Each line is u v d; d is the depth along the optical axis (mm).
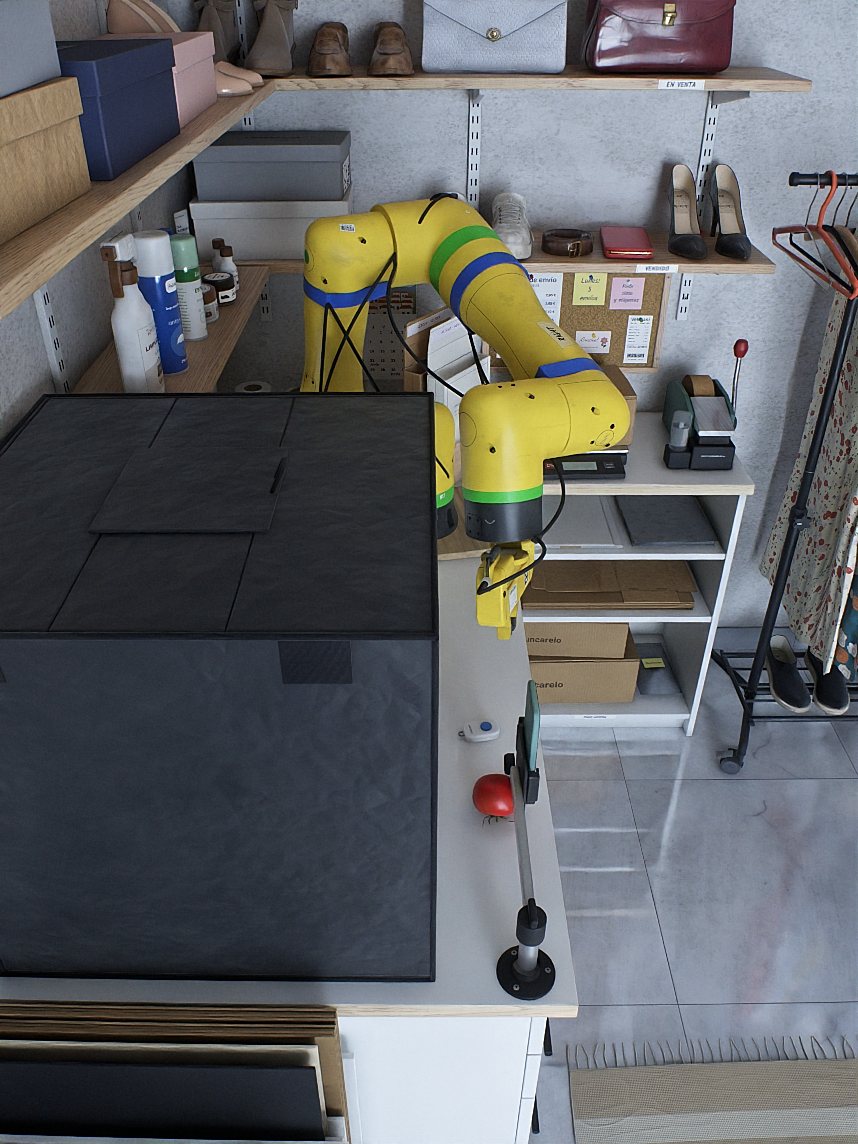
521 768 1148
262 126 1947
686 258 1865
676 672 2536
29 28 713
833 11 1812
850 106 1913
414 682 771
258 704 787
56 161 755
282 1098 934
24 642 750
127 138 907
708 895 2022
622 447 2051
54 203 754
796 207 2033
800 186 2007
